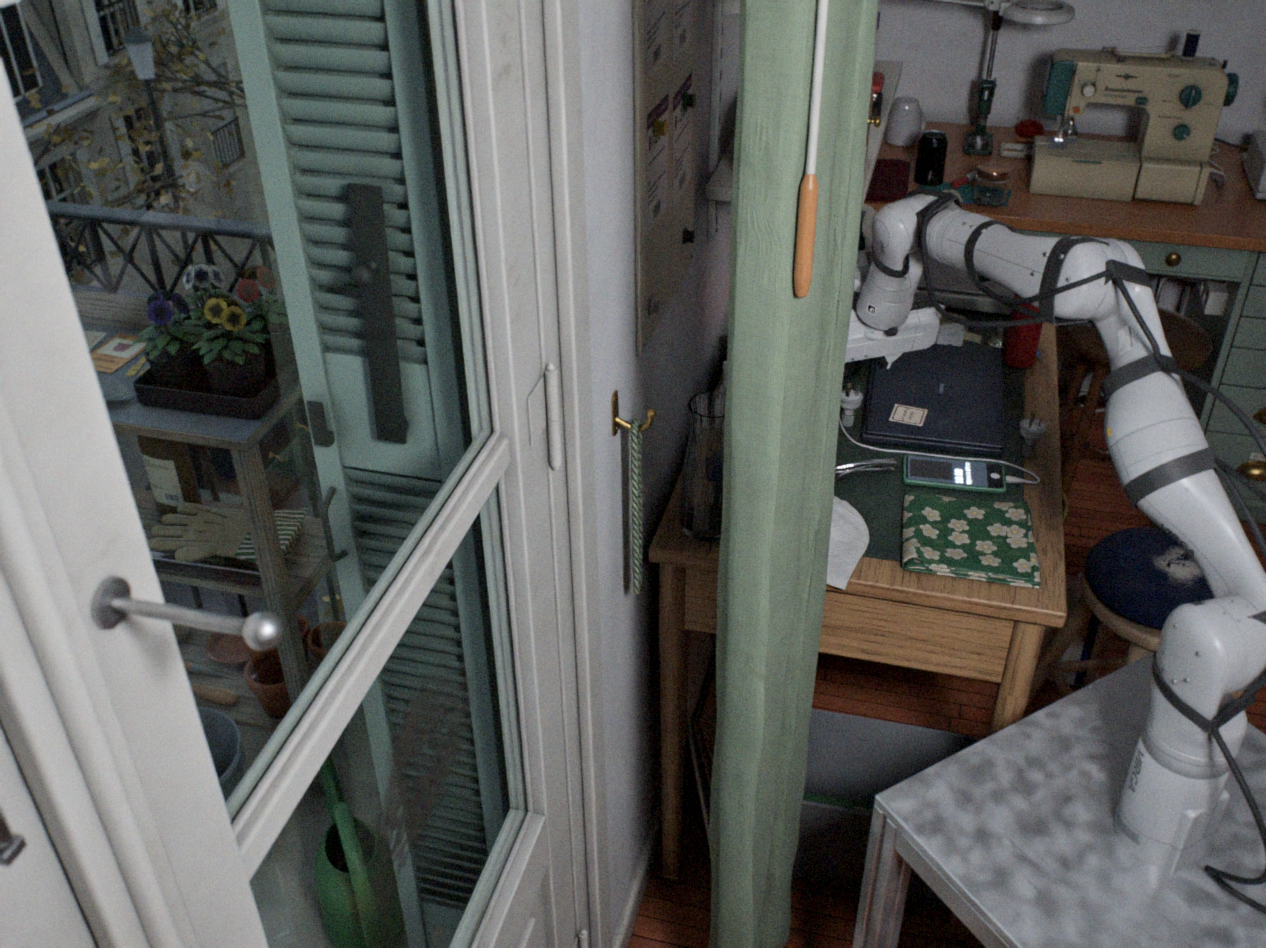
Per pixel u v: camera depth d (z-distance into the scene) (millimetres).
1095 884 1301
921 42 3077
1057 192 2724
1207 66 2568
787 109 984
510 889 1364
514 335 1096
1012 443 1897
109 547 574
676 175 1595
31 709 513
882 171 2840
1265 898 1284
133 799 594
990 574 1617
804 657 1561
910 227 1565
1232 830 1357
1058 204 2689
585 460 1320
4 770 525
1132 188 2677
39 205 499
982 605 1593
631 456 1487
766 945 1797
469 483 1083
